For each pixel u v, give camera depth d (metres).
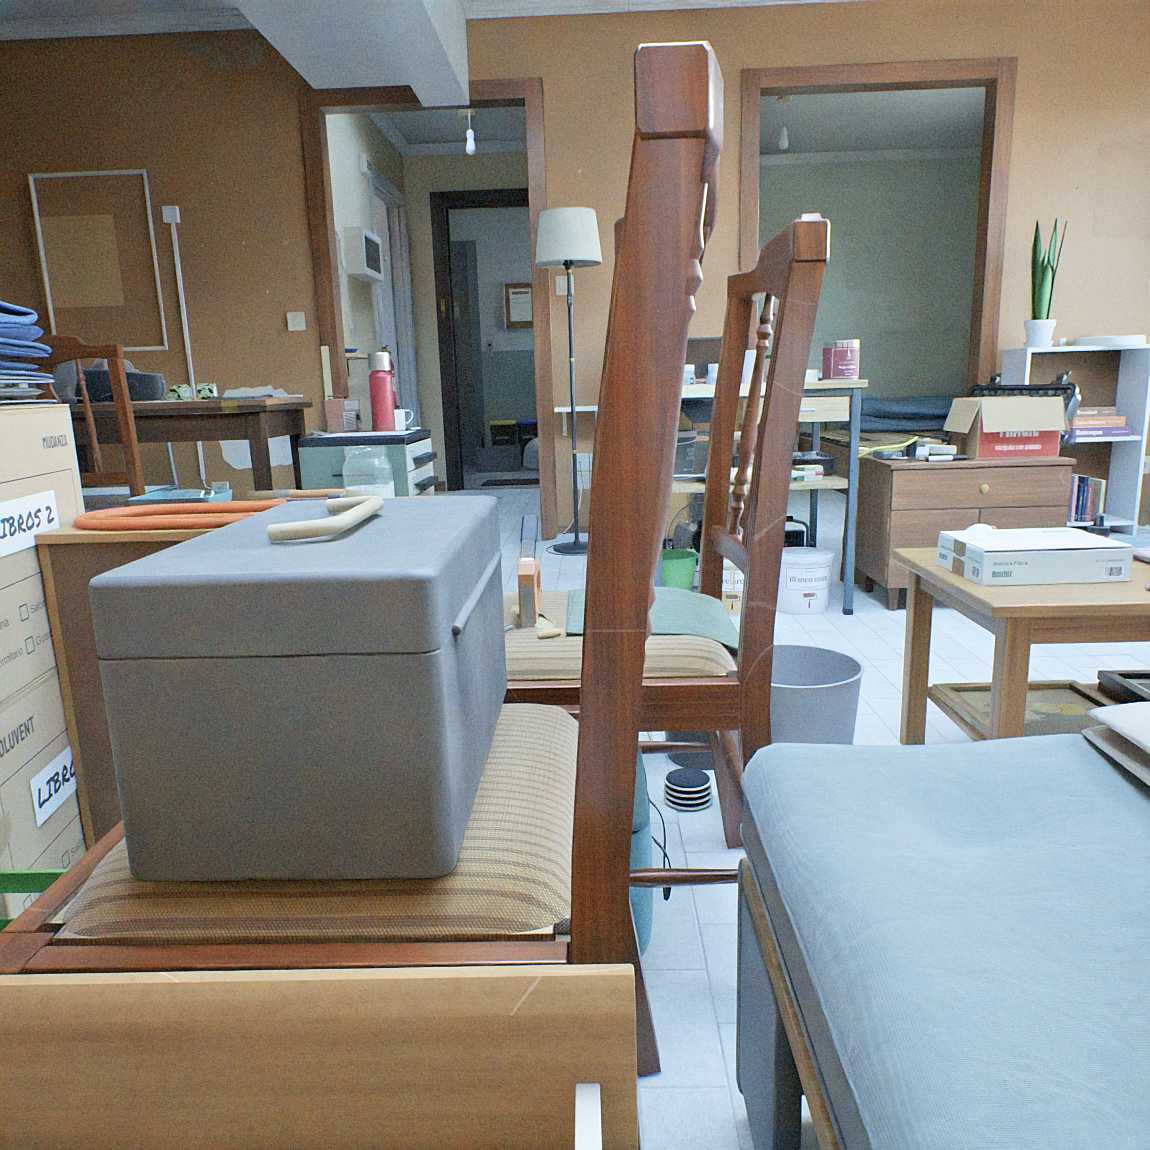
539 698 1.008
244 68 3.987
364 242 4.715
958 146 6.654
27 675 1.225
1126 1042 0.458
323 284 4.166
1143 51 3.870
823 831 0.675
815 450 3.258
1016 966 0.516
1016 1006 0.482
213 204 4.115
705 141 0.426
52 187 4.119
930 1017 0.471
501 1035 0.430
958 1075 0.435
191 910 0.568
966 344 7.024
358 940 0.558
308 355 4.250
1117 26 3.852
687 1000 1.114
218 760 0.543
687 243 0.431
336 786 0.544
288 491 1.533
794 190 6.817
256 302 4.204
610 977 0.433
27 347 1.320
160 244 4.160
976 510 2.795
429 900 0.565
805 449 6.830
